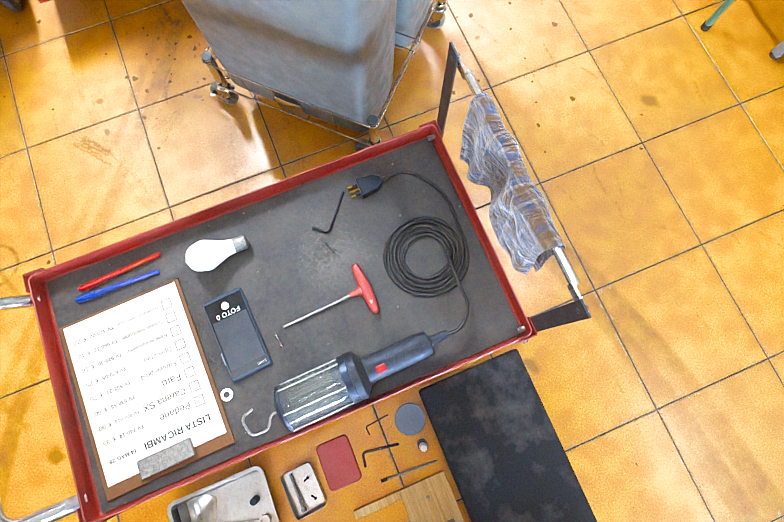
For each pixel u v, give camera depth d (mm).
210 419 801
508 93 1468
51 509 721
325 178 910
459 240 876
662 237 1360
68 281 862
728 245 1354
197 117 1448
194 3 1015
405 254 875
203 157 1416
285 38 990
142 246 877
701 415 1245
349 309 850
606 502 1195
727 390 1260
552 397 1255
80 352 827
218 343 828
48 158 1415
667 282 1329
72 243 1356
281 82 1189
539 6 1544
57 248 1350
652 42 1512
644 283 1328
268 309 850
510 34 1518
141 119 1449
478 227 875
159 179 1400
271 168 1409
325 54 979
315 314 848
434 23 1507
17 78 1479
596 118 1449
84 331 836
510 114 1451
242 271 867
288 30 945
